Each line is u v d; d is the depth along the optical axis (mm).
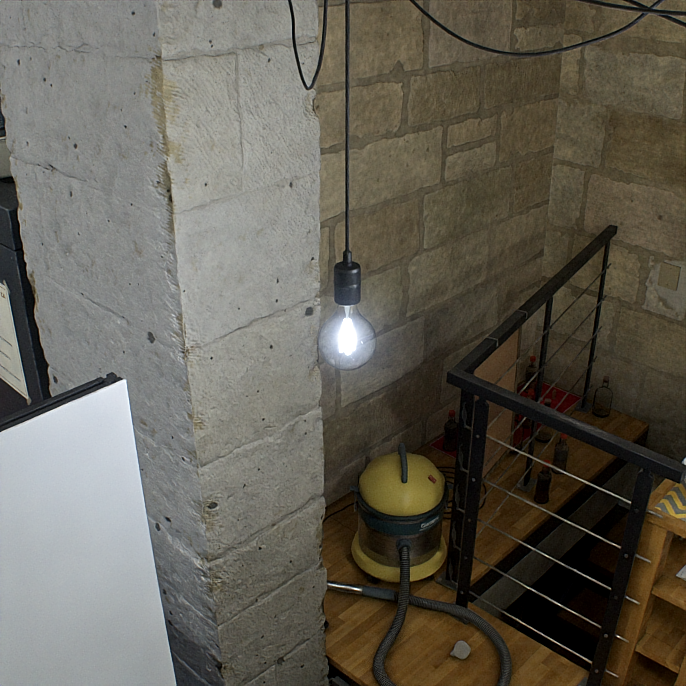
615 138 3726
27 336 2558
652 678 2635
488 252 3837
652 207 3716
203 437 2012
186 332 1871
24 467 1397
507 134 3644
